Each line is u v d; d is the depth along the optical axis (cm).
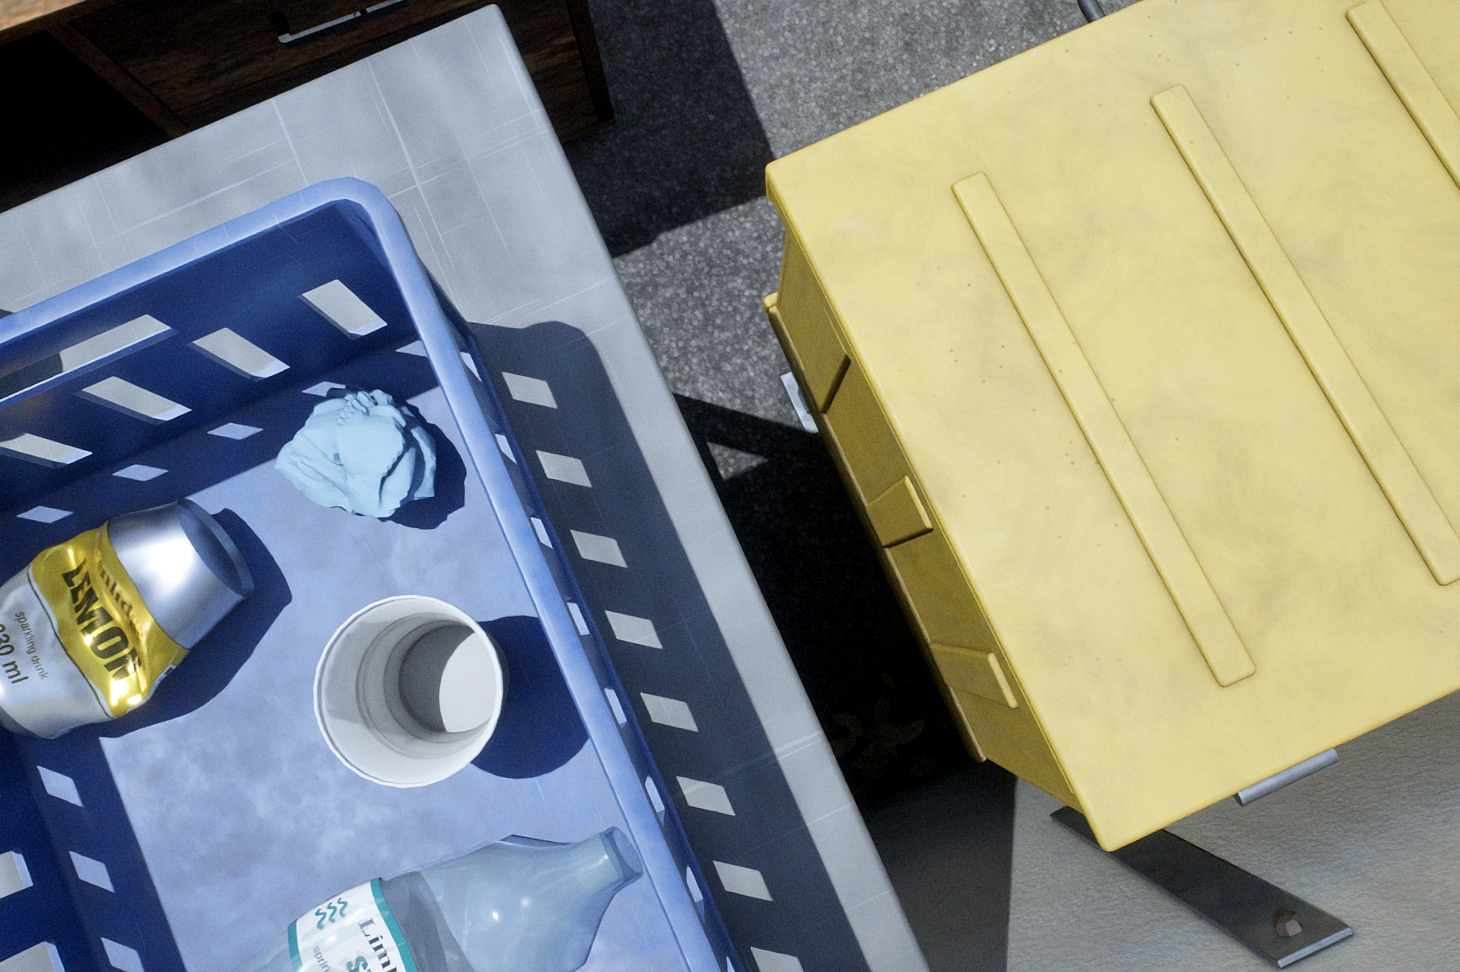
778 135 155.4
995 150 80.4
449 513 61.3
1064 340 76.5
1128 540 73.9
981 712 99.1
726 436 150.9
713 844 59.8
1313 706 71.0
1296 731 70.7
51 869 58.6
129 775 59.9
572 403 62.4
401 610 53.4
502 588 60.8
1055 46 81.9
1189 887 75.1
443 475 61.5
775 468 150.4
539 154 63.9
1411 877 64.5
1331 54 80.5
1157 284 77.6
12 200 119.1
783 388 151.6
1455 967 54.2
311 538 61.2
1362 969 57.5
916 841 117.6
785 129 155.5
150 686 56.3
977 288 78.3
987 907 89.7
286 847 59.4
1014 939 81.0
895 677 147.4
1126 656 72.3
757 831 59.8
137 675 57.1
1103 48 81.7
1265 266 76.8
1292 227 77.9
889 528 100.9
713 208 154.3
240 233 46.0
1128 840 70.0
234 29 102.8
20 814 58.2
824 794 60.0
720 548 61.5
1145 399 75.9
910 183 80.2
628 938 58.8
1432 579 72.3
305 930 56.1
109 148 119.6
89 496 61.5
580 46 127.6
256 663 60.5
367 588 60.9
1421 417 74.6
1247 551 73.3
